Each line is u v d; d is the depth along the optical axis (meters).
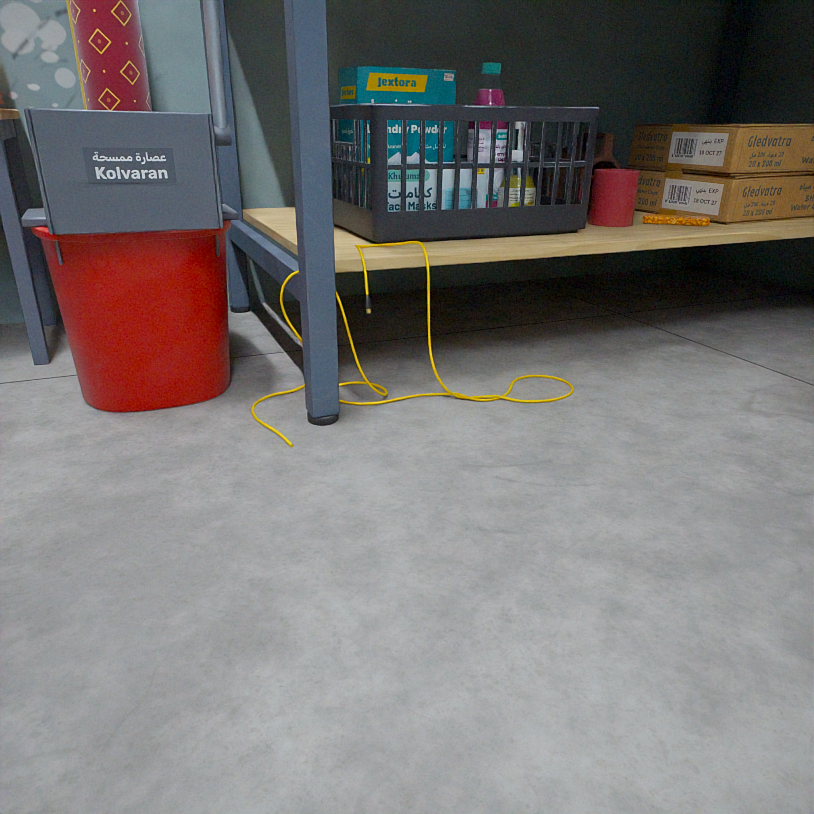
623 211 1.251
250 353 1.242
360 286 1.669
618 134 1.800
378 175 1.009
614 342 1.332
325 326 0.899
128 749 0.462
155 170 0.836
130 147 0.818
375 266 0.960
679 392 1.087
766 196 1.315
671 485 0.806
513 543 0.690
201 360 0.995
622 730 0.481
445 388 1.036
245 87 1.411
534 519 0.733
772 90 1.772
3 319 1.393
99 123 0.797
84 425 0.943
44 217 0.889
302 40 0.765
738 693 0.514
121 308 0.914
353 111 1.046
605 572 0.648
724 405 1.039
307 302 0.880
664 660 0.544
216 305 0.989
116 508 0.744
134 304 0.918
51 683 0.515
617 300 1.650
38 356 1.162
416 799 0.430
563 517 0.737
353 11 1.440
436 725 0.482
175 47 1.339
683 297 1.684
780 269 1.818
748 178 1.284
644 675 0.529
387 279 1.690
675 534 0.710
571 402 1.042
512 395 1.066
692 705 0.503
